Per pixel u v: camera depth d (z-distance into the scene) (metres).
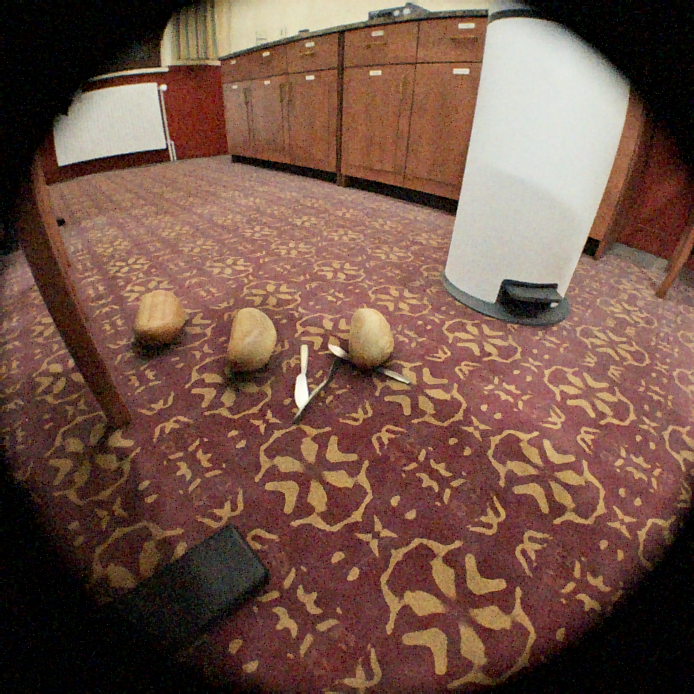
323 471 0.448
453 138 1.401
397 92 1.489
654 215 1.309
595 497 0.420
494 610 0.312
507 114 0.622
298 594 0.323
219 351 0.651
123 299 0.806
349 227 1.356
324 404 0.549
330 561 0.353
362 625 0.301
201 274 0.937
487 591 0.329
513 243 0.734
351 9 1.907
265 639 0.285
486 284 0.817
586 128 0.567
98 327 0.700
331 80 1.730
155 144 2.862
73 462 0.423
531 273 0.757
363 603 0.319
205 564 0.315
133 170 2.665
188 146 3.180
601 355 0.697
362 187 1.989
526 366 0.655
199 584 0.298
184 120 3.028
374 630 0.298
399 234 1.309
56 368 0.580
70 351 0.384
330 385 0.587
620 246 1.414
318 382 0.592
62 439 0.452
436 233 1.345
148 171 2.576
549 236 0.702
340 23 2.015
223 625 0.291
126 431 0.478
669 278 0.931
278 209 1.550
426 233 1.338
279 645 0.281
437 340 0.716
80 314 0.378
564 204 0.659
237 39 2.816
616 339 0.755
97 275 0.919
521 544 0.371
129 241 1.159
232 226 1.314
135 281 0.890
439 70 1.308
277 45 1.906
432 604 0.319
